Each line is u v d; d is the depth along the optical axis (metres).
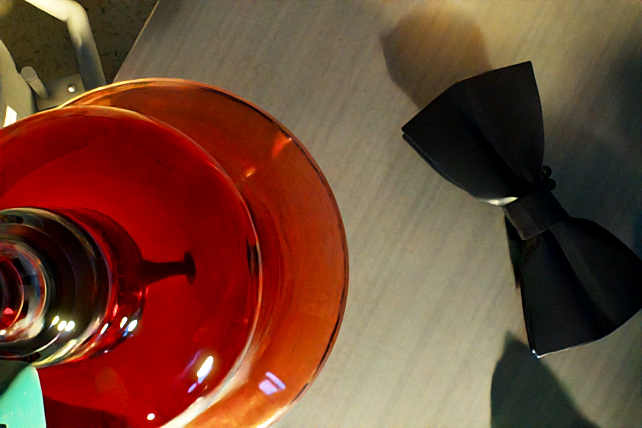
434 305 0.443
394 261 0.444
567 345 0.427
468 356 0.442
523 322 0.443
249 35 0.451
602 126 0.448
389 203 0.446
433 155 0.430
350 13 0.452
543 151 0.431
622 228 0.445
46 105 1.273
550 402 0.440
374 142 0.448
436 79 0.450
